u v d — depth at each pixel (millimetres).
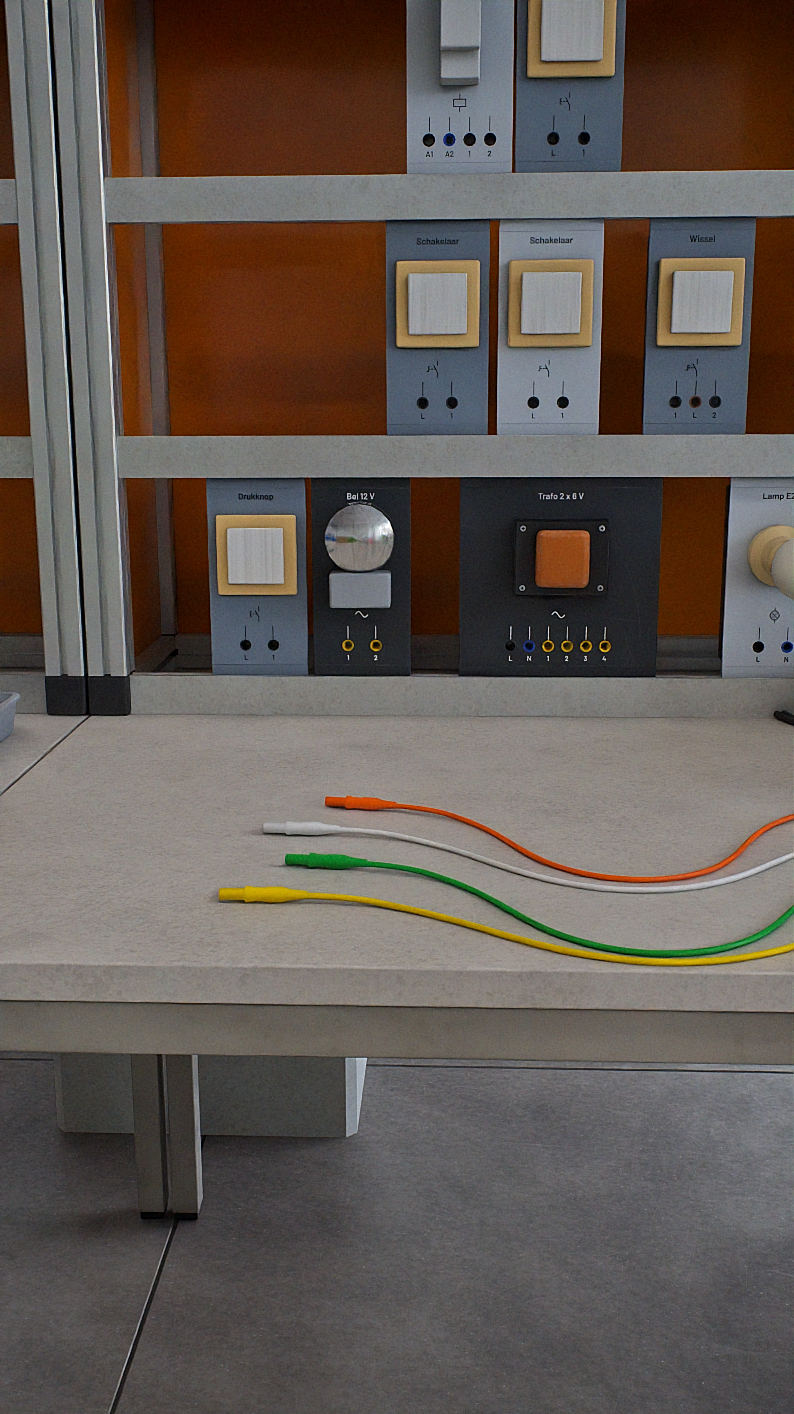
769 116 1501
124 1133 2048
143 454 1358
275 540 1364
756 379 1563
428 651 1643
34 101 1289
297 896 887
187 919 864
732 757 1240
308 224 1547
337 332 1572
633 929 845
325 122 1523
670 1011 794
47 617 1389
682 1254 1755
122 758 1246
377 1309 1653
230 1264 1739
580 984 788
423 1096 2152
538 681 1391
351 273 1557
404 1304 1662
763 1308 1651
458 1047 805
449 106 1282
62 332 1326
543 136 1284
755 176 1276
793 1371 1545
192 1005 806
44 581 1381
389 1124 2070
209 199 1302
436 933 840
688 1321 1629
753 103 1499
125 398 1455
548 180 1285
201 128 1530
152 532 1589
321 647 1401
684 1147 2004
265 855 983
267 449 1352
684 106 1502
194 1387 1524
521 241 1306
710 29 1484
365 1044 807
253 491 1370
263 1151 1998
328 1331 1614
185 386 1593
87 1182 1922
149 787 1154
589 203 1288
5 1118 2092
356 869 953
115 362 1353
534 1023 799
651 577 1371
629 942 825
